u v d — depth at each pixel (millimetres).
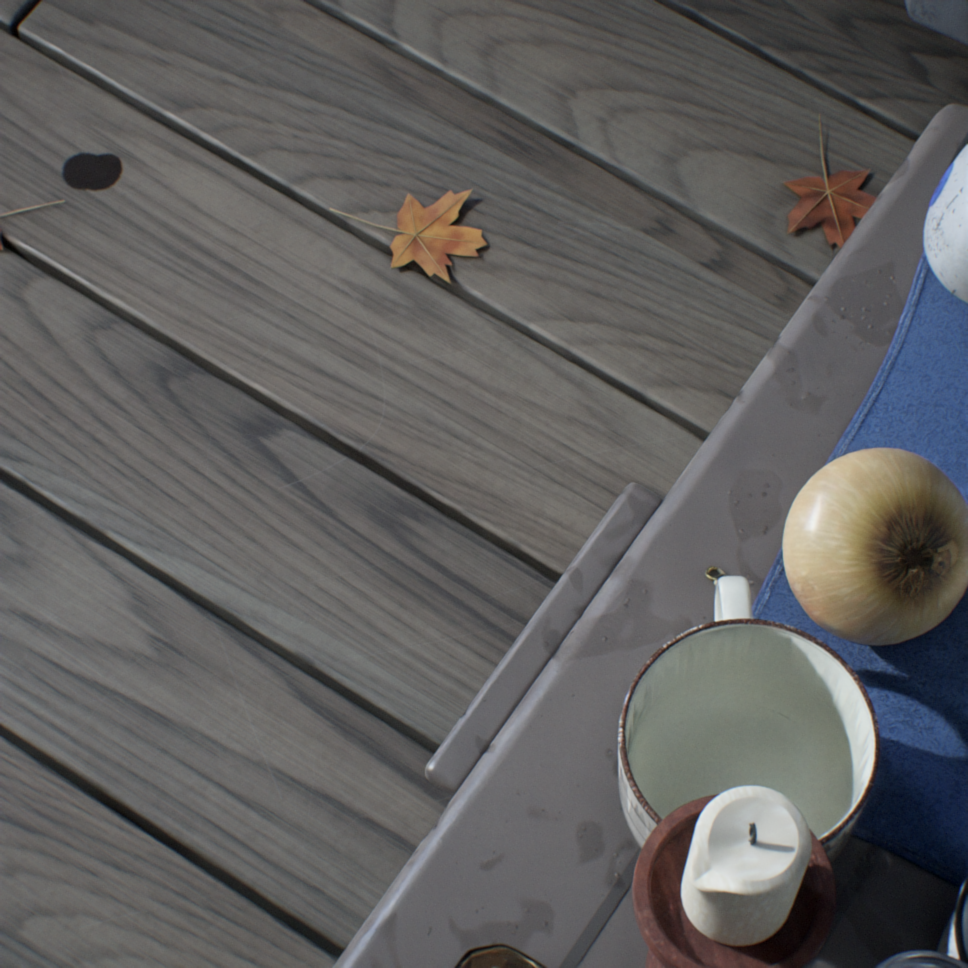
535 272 1962
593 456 1896
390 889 1199
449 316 1945
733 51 2049
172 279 1955
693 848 911
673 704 1212
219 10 2060
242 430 1902
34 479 1883
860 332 1321
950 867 1200
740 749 1216
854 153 2010
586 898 1193
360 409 1910
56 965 1731
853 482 1206
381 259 1965
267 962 1733
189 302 1947
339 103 2024
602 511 1878
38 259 1966
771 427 1298
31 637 1830
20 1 2061
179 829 1772
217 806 1779
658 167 2003
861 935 1188
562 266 1964
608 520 1291
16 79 2029
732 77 2039
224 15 2058
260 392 1919
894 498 1204
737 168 2003
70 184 1989
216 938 1740
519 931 1186
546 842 1205
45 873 1758
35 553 1858
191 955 1735
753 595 1259
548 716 1231
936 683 1240
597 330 1941
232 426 1903
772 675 1203
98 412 1907
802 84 2037
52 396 1912
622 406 1914
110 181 1990
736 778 1210
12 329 1935
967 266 969
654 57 2046
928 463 1224
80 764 1791
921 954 1021
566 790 1215
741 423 1298
